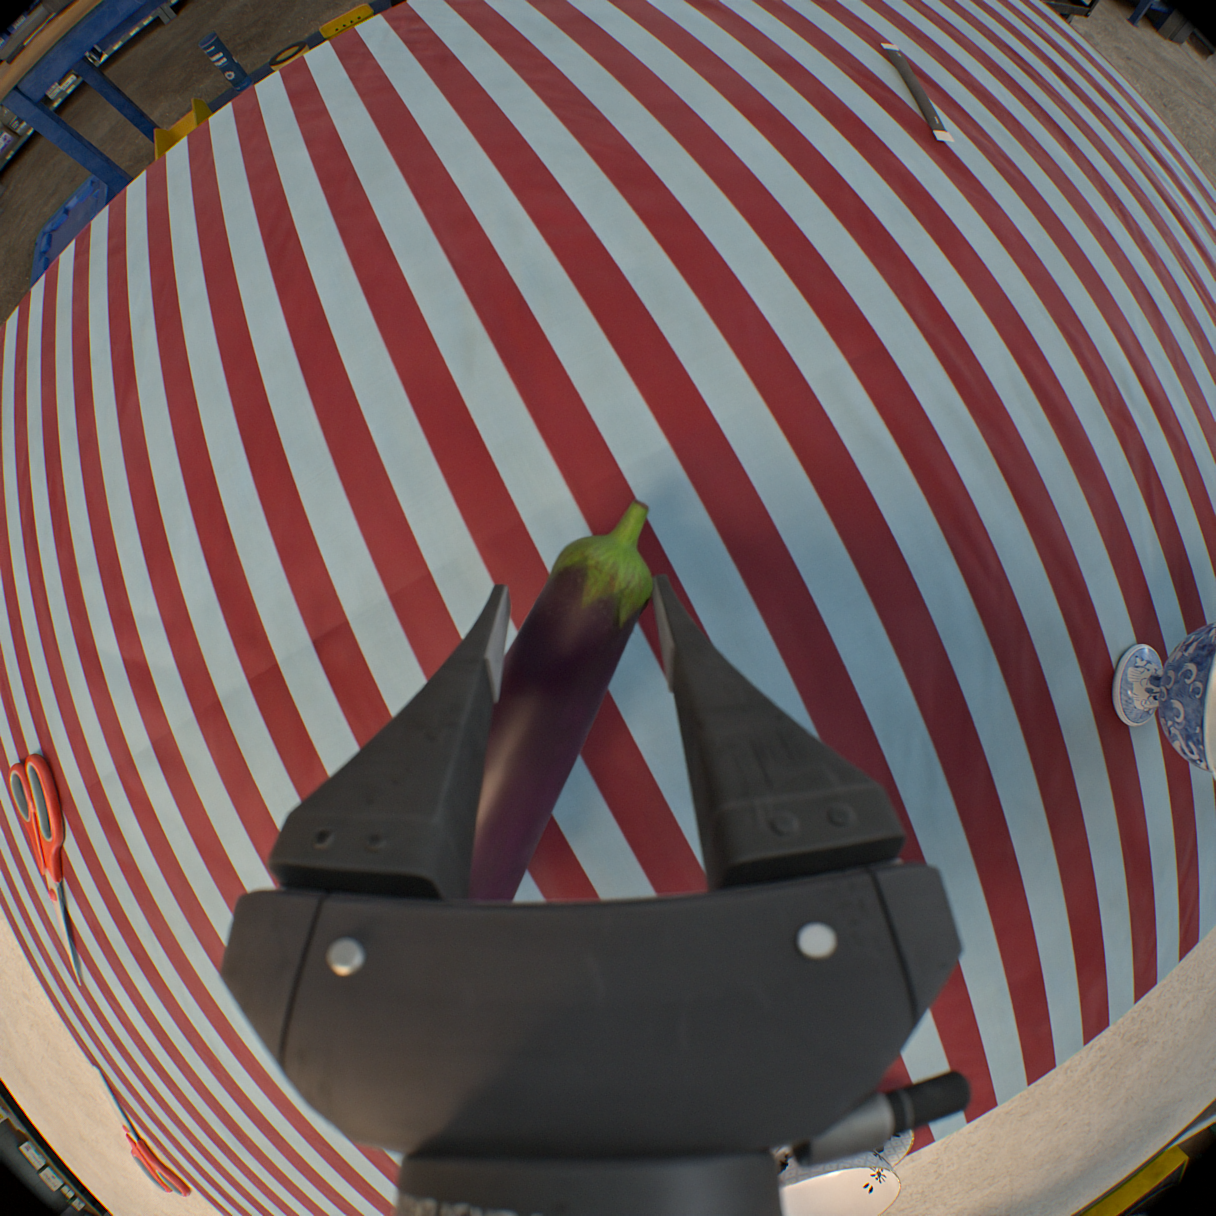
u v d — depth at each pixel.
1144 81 0.905
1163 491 0.216
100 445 0.273
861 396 0.234
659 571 0.240
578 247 0.248
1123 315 0.220
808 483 0.235
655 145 0.247
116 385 0.273
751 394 0.239
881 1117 0.051
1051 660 0.222
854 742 0.230
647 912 0.077
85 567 0.270
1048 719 0.221
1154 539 0.216
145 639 0.263
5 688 0.278
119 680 0.264
